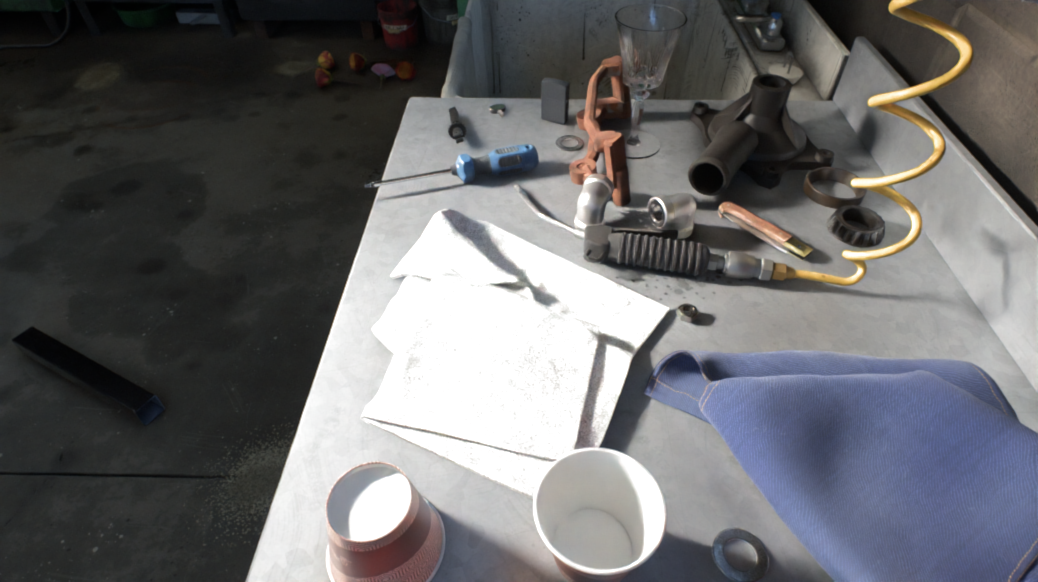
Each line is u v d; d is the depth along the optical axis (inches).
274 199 87.12
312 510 17.20
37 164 93.70
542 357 19.82
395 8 123.54
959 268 23.58
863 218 26.04
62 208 85.77
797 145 28.94
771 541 16.52
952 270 23.98
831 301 22.95
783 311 22.59
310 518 17.04
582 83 56.78
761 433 17.36
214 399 62.62
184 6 139.98
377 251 25.10
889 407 17.89
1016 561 15.37
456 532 16.73
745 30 42.49
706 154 26.76
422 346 20.11
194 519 53.60
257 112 105.02
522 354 19.75
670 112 33.20
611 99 32.13
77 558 51.29
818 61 35.84
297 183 89.92
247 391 63.31
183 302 72.55
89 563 50.99
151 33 129.09
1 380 64.51
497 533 16.70
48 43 123.54
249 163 93.75
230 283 74.83
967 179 23.23
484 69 53.50
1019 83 22.74
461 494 17.52
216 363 65.96
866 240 24.87
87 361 63.24
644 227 26.14
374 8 121.18
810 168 29.12
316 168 92.71
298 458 18.36
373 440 18.79
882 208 27.01
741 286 23.54
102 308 71.91
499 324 20.66
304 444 18.70
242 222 83.39
